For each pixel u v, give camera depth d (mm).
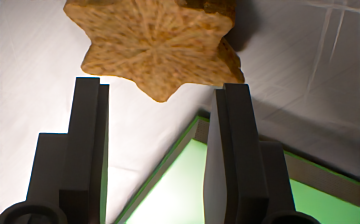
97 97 152
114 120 258
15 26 226
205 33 192
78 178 133
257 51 208
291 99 223
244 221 133
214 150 155
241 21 199
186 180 260
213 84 211
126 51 207
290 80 215
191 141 238
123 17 195
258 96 226
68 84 246
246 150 140
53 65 239
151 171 282
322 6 185
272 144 155
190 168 252
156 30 196
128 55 209
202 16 187
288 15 192
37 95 256
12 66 245
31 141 285
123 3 190
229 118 148
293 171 244
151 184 280
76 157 137
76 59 233
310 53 202
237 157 138
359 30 189
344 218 254
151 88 220
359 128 226
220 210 141
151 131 259
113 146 274
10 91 258
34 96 257
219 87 227
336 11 185
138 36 200
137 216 294
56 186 144
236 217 134
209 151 165
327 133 233
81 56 231
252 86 222
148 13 191
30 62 240
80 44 226
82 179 132
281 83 217
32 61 240
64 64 237
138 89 239
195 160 247
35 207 132
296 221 131
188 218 284
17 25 225
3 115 274
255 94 225
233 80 206
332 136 233
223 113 151
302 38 198
